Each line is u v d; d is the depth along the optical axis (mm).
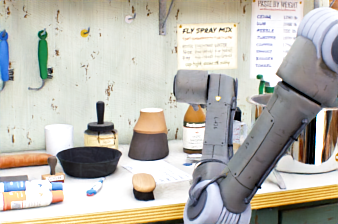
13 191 1385
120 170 1652
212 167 1204
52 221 1294
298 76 1037
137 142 1771
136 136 1782
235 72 2043
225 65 2026
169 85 1971
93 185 1478
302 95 1050
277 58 2088
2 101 1798
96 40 1865
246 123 2089
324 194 1525
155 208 1372
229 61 2028
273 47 2076
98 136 1724
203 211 1114
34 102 1832
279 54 2088
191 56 1979
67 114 1873
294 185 1519
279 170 1634
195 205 1140
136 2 1888
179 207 1392
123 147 1910
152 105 1962
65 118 1873
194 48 1978
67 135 1713
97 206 1359
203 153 1251
